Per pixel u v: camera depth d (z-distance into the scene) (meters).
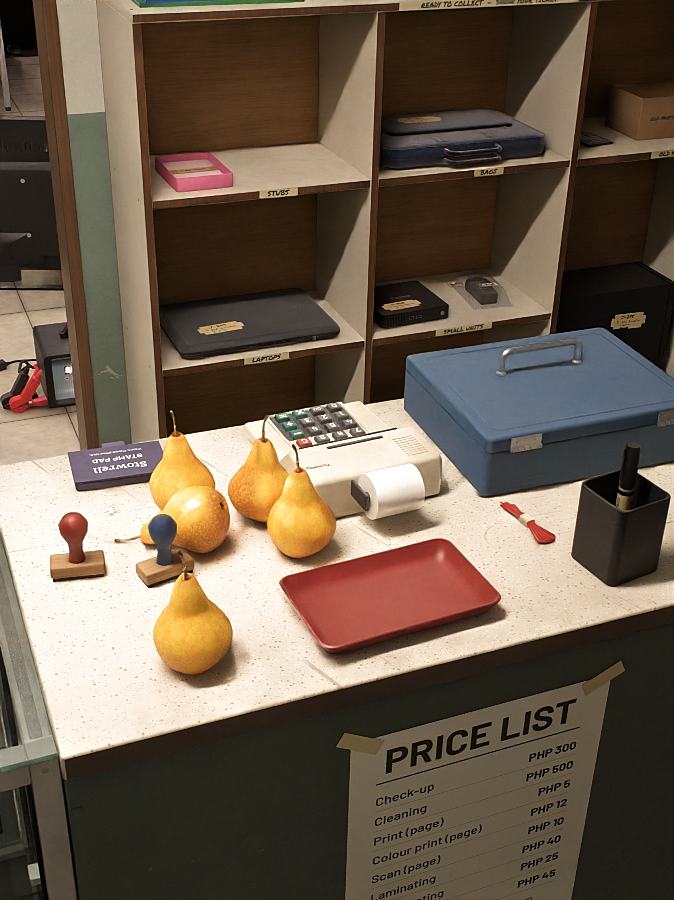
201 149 2.679
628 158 2.741
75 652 1.117
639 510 1.185
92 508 1.335
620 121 2.886
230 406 3.037
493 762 1.237
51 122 2.572
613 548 1.202
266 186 2.461
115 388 2.902
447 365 1.496
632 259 3.299
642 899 1.483
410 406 1.531
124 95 2.347
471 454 1.377
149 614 1.169
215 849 1.142
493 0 2.420
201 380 2.968
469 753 1.215
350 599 1.191
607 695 1.255
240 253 2.840
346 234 2.705
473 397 1.420
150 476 1.383
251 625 1.158
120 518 1.319
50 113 2.562
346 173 2.554
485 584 1.194
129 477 1.375
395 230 2.969
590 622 1.175
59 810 1.042
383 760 1.170
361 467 1.318
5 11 7.967
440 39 2.768
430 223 2.998
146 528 1.257
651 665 1.260
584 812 1.343
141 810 1.080
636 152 2.747
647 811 1.392
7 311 4.098
